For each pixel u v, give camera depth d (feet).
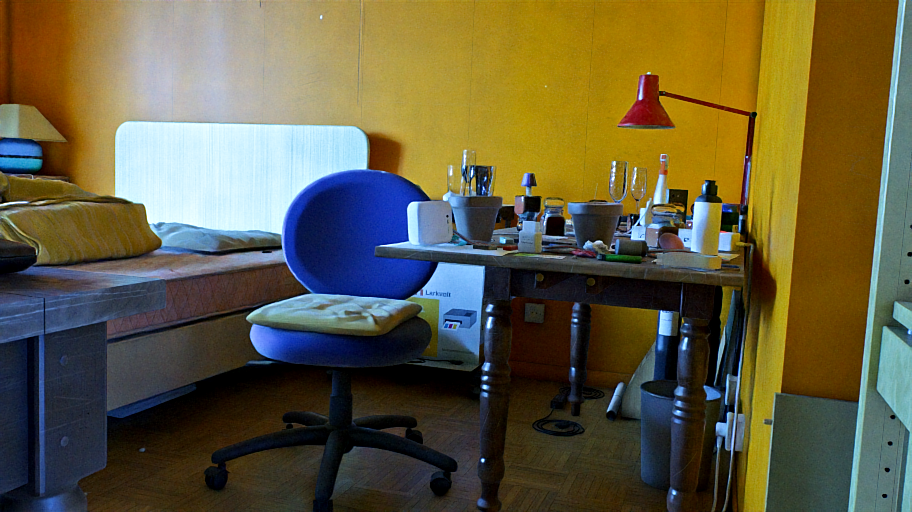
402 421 8.160
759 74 10.251
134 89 13.504
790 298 3.465
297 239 7.998
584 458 8.333
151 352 8.062
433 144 11.868
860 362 3.397
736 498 6.826
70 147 14.039
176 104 13.259
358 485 7.323
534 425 9.397
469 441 8.708
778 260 4.282
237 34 12.780
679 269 4.433
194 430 8.652
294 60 12.492
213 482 7.024
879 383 3.023
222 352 9.158
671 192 7.698
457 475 7.686
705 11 10.502
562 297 6.095
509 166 11.523
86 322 2.108
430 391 10.694
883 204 3.014
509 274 6.192
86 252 8.855
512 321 11.699
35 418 2.128
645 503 7.212
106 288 2.170
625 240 5.099
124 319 7.706
